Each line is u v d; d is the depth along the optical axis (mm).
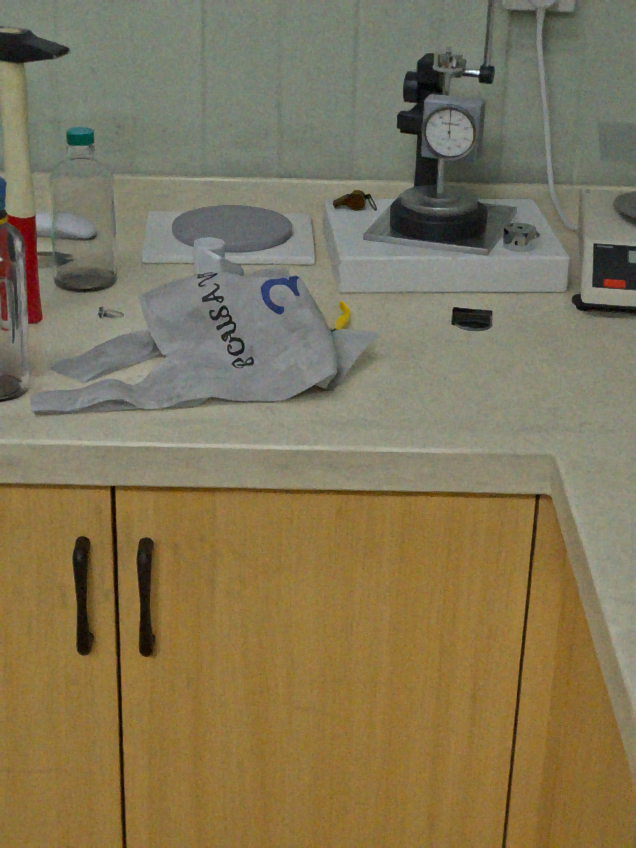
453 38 2037
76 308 1814
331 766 1711
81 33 2031
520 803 1734
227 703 1675
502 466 1529
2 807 1731
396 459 1525
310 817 1740
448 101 1826
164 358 1695
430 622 1634
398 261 1864
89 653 1647
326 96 2068
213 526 1584
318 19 2026
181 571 1606
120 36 2033
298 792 1726
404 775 1717
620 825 1316
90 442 1516
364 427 1559
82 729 1688
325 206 2032
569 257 1881
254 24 2028
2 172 2098
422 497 1572
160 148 2096
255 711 1680
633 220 1932
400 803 1733
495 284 1886
